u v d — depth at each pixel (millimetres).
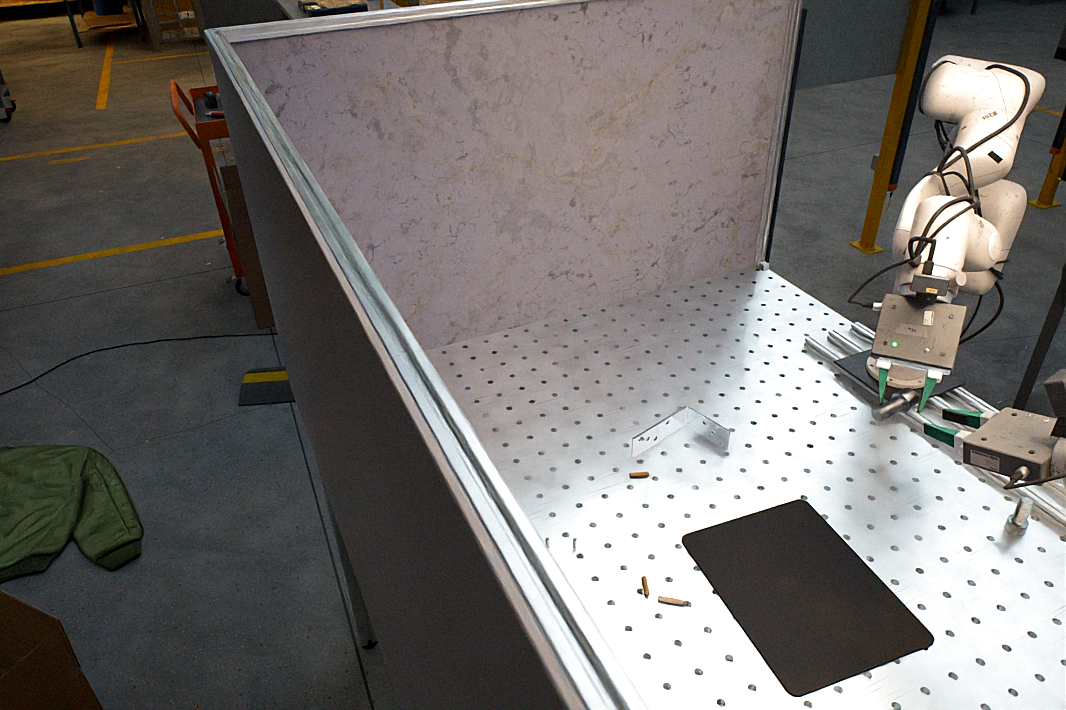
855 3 3282
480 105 1551
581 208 1770
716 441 1481
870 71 3491
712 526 1306
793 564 1234
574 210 1765
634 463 1448
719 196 1920
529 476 1429
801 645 1112
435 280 1705
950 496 1354
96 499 2589
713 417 1554
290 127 1422
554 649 294
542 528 1319
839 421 1532
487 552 335
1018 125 1179
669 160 1805
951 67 1226
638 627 1150
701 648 1118
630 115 1704
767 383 1643
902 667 1084
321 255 594
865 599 1175
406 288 1685
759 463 1438
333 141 1467
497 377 1689
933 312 1076
